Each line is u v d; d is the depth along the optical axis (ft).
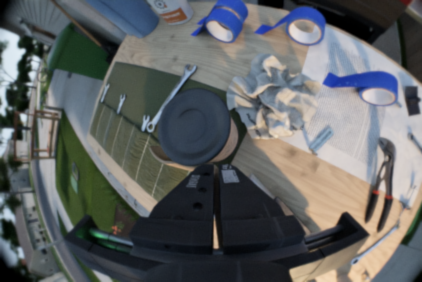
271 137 0.783
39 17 2.483
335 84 0.687
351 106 0.658
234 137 0.617
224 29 0.907
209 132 0.482
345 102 0.673
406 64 1.977
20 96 84.261
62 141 8.053
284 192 0.758
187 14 0.989
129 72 1.227
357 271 0.485
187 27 1.059
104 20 3.359
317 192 0.696
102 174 5.459
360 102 0.637
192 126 0.497
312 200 0.700
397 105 0.513
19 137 73.597
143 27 1.098
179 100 0.524
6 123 57.603
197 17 1.039
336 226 0.168
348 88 0.667
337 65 0.692
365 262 0.479
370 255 0.477
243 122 0.855
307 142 0.739
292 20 0.610
